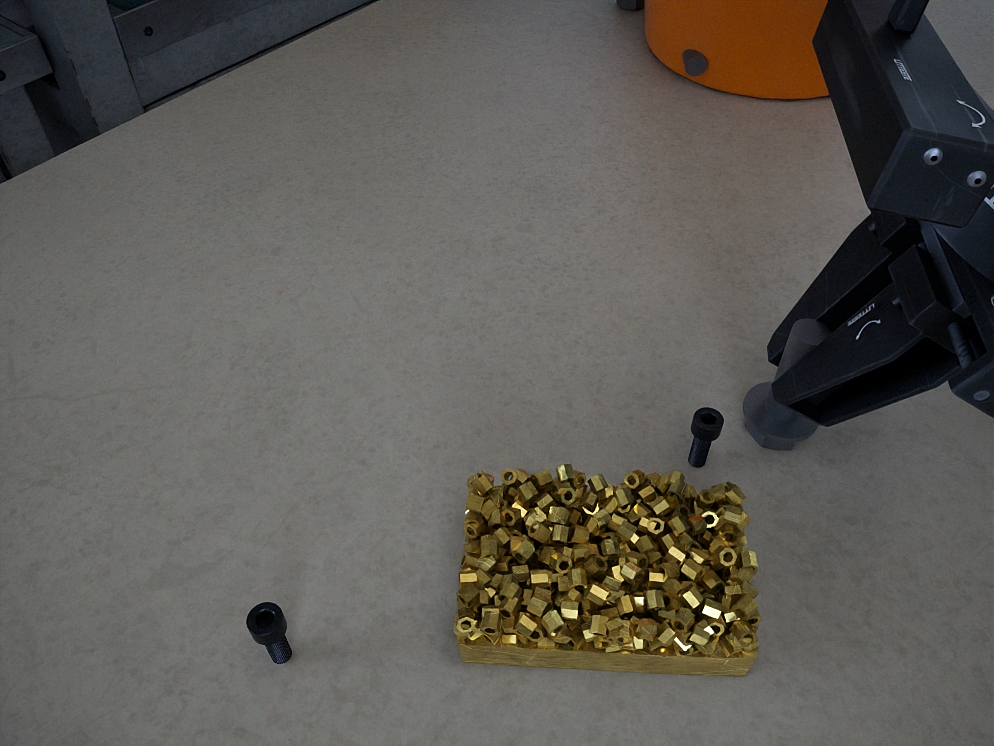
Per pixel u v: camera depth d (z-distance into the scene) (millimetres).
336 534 349
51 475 371
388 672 308
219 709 298
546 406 398
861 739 290
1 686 304
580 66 636
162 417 394
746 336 430
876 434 385
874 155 231
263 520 354
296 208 510
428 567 338
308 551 343
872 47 253
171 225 499
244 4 730
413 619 322
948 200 224
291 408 398
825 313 340
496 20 693
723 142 560
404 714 297
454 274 465
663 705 299
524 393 404
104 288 459
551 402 400
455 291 456
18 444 383
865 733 291
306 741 290
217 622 322
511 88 612
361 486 366
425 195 518
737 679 305
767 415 373
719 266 469
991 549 342
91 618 323
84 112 672
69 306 449
